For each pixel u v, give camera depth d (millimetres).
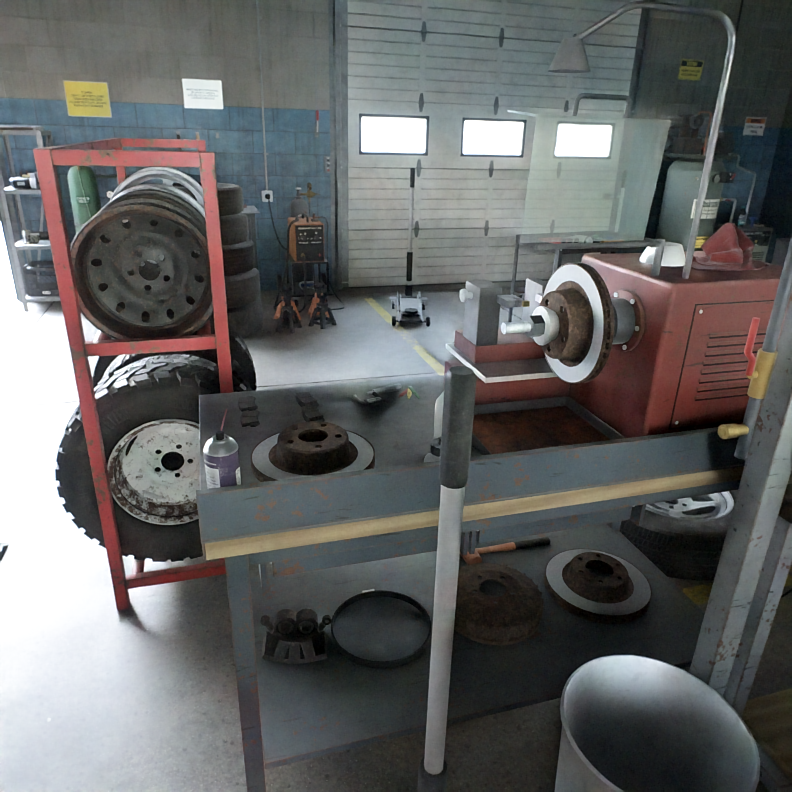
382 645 1788
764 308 1449
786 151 7598
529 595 1896
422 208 6697
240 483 1213
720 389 1504
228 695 1883
